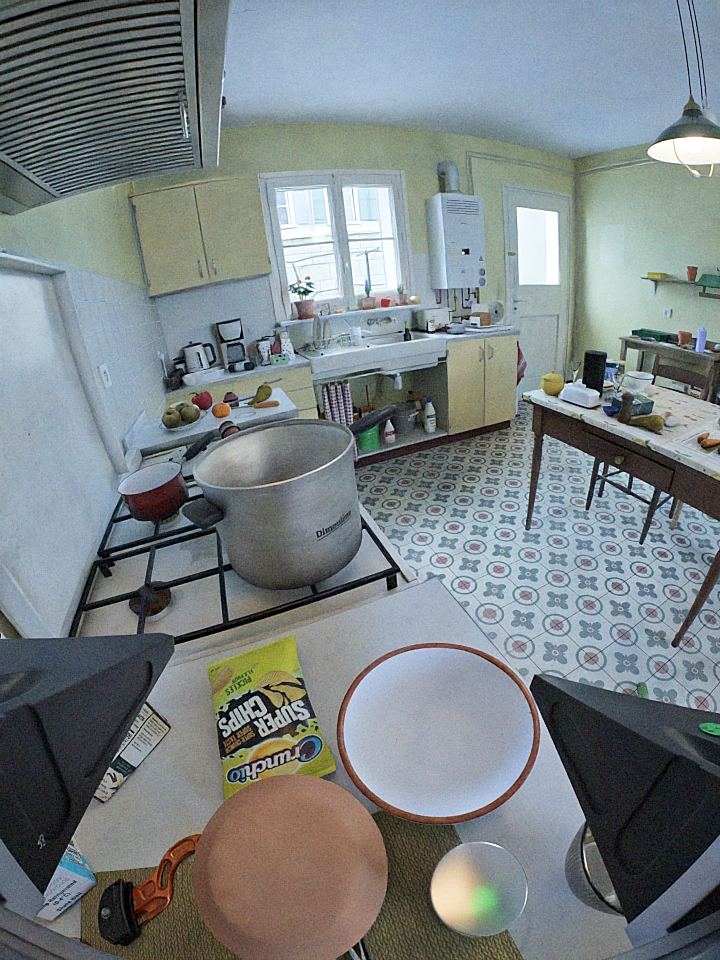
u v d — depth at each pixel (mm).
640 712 60
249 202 1938
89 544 579
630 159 2304
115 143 413
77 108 287
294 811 195
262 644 433
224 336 2301
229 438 574
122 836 227
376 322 2756
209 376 2105
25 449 437
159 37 221
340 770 293
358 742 279
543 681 85
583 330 3567
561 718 75
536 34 1046
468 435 3059
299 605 483
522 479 2402
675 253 2341
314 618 495
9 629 379
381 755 286
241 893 147
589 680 1131
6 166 337
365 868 163
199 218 1875
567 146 2486
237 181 1853
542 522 1974
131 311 1527
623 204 2578
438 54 1290
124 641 72
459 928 115
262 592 557
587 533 1836
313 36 1090
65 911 155
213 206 1872
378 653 409
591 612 1392
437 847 223
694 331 2444
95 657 58
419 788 259
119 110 333
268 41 1077
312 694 369
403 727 315
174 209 1795
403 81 1570
